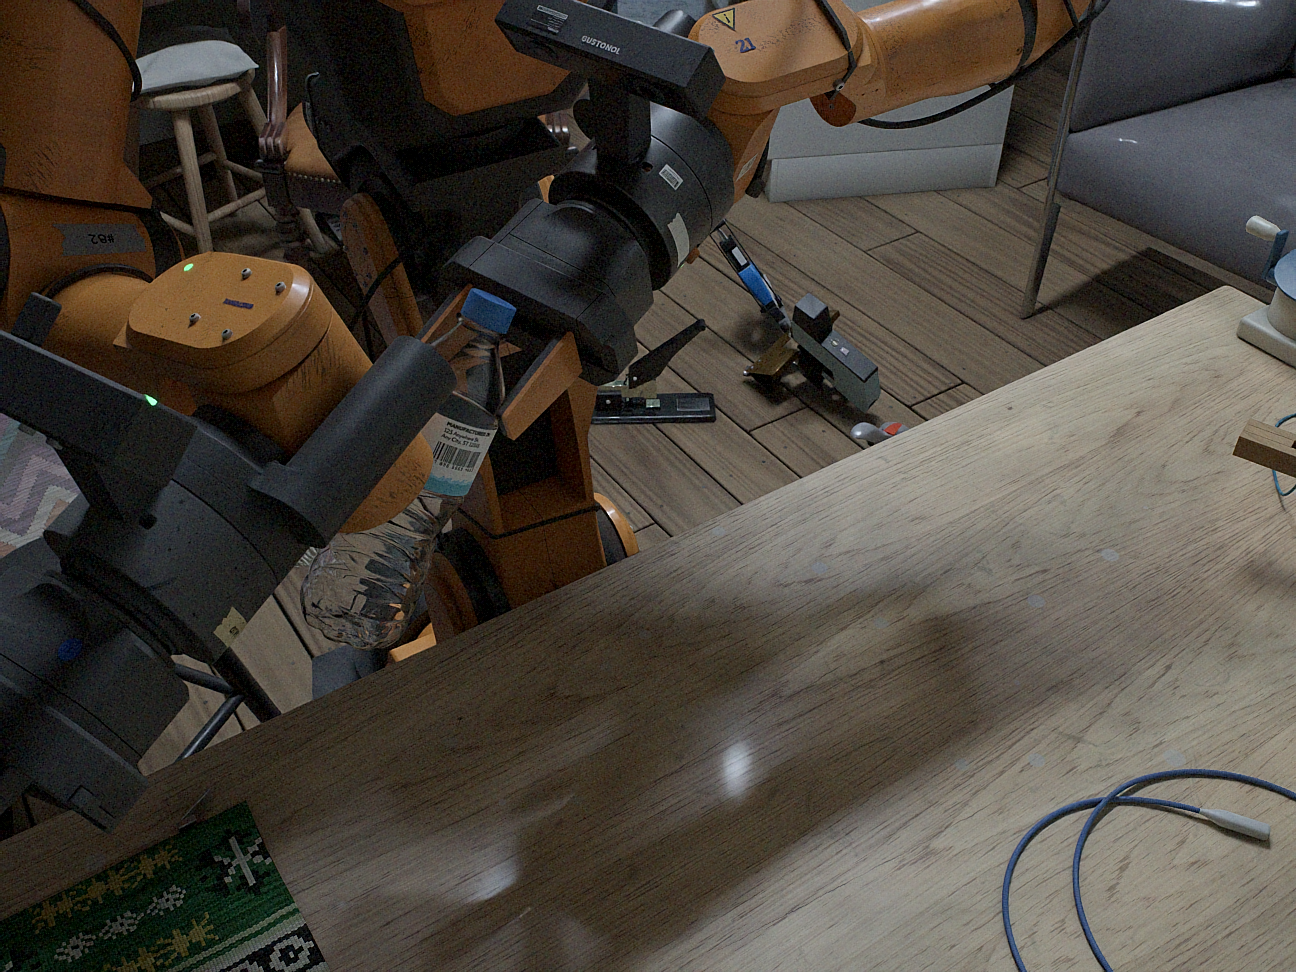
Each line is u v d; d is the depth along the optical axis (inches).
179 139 101.31
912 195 123.51
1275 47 96.52
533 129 39.03
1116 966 28.05
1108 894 29.44
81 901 29.20
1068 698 34.00
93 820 18.77
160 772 32.23
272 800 31.57
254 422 21.03
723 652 35.34
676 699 34.04
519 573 44.65
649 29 24.58
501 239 27.50
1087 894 29.44
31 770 17.82
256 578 20.61
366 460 20.60
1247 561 38.06
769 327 105.55
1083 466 41.56
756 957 28.28
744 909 29.21
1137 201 92.58
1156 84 93.17
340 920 29.02
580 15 25.21
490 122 36.19
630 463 91.80
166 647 20.39
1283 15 95.75
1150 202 91.75
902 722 33.40
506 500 45.37
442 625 46.75
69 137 27.73
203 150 126.75
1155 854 30.26
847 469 41.49
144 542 19.40
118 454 16.24
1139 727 33.22
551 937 28.68
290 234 92.92
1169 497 40.35
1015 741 32.90
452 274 27.69
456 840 30.67
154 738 19.93
